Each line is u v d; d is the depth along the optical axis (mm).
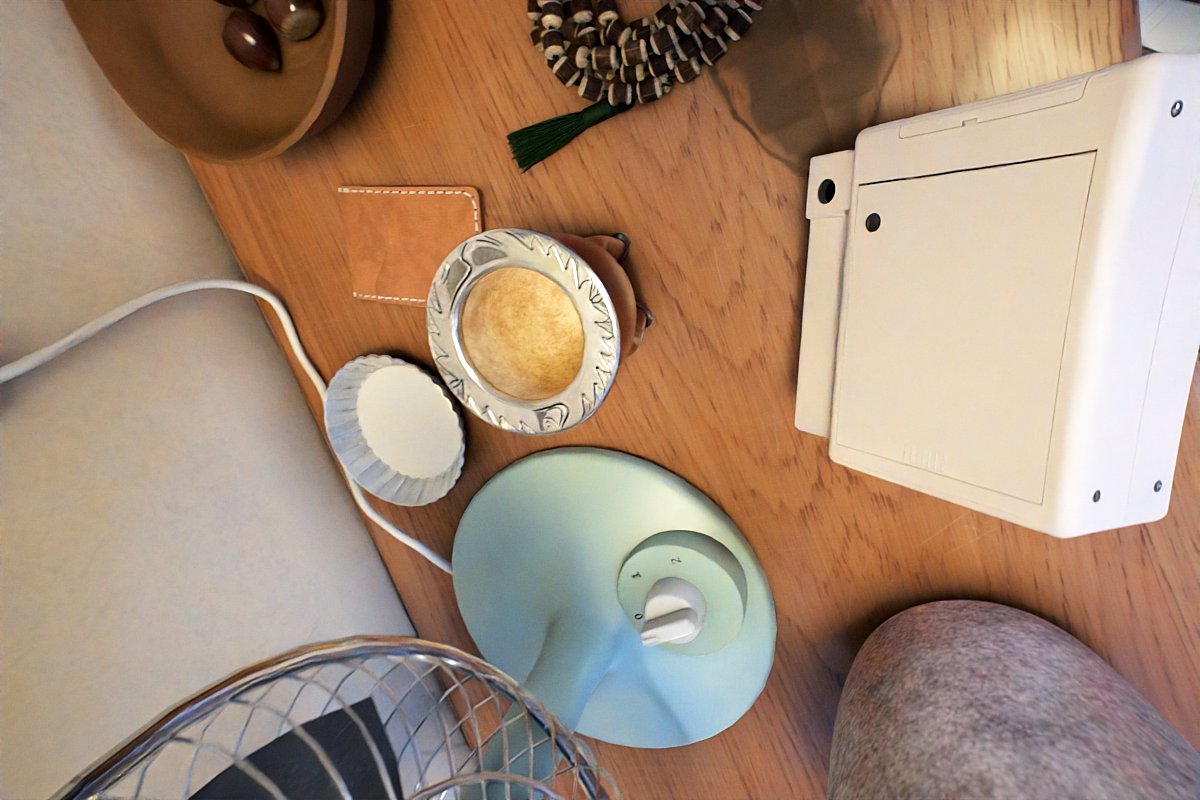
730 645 386
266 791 191
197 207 448
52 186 377
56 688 325
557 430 288
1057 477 201
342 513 486
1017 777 236
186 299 425
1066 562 326
